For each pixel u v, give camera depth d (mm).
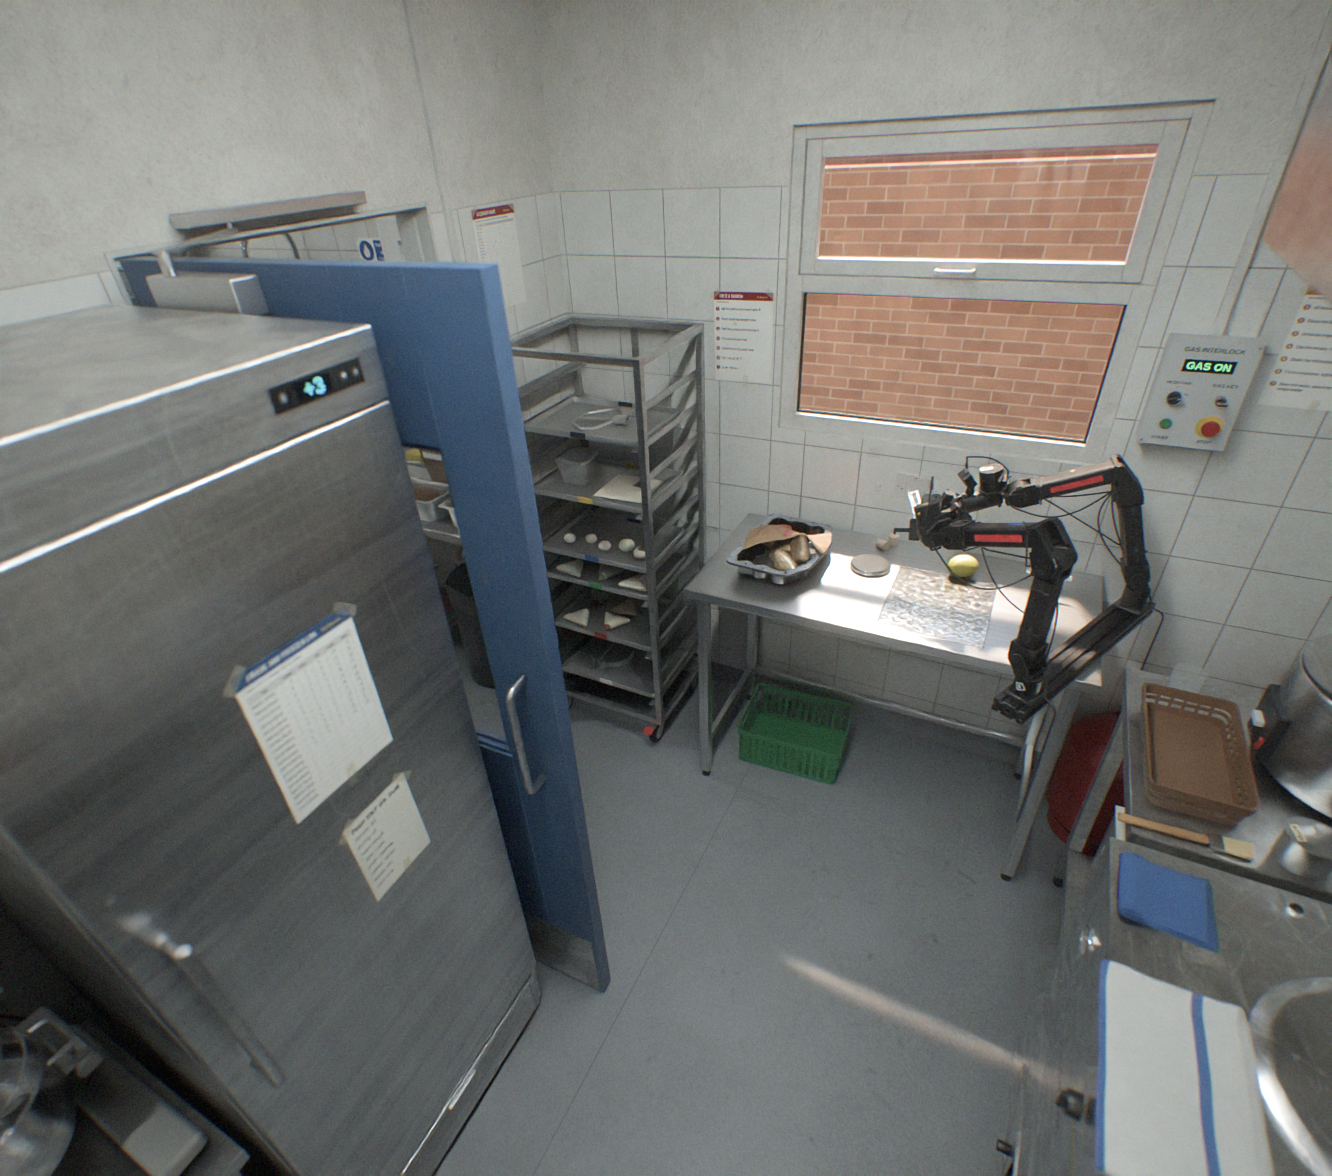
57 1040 1296
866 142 2002
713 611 3125
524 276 2436
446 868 1534
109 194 1346
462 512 1318
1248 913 1295
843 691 2932
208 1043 1083
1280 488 1942
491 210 2230
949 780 2755
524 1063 2002
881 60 1871
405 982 1492
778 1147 1805
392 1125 1565
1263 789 1569
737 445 2650
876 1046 1987
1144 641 2323
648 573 2516
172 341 1040
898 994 2100
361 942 1342
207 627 937
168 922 980
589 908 1905
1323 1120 1016
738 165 2161
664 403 2703
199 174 1475
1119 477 1844
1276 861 1422
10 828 786
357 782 1242
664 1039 2034
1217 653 2237
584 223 2484
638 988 2158
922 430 2330
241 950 1100
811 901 2364
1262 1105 1050
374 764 1269
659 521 3007
